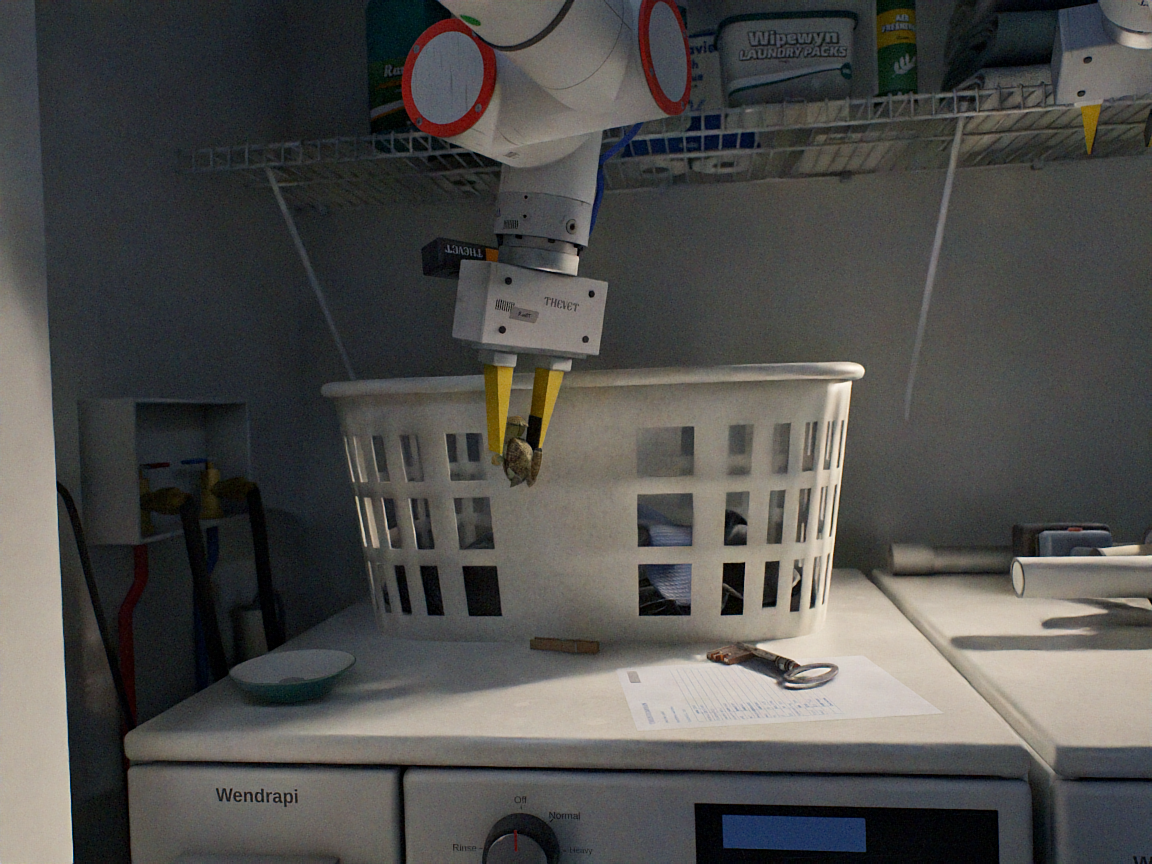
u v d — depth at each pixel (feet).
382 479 3.763
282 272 5.217
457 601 3.176
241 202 4.773
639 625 3.100
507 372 2.487
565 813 2.217
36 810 1.876
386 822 2.278
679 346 5.107
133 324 3.832
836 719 2.291
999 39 3.848
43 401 1.923
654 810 2.189
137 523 3.451
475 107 2.029
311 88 5.352
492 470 3.085
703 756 2.177
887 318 4.957
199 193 4.372
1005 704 2.420
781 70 3.817
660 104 1.928
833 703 2.413
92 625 3.519
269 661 2.777
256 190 4.939
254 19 4.978
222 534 4.483
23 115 1.894
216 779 2.334
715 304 5.076
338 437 5.380
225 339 4.569
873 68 3.917
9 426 1.839
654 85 1.891
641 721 2.324
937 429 4.937
